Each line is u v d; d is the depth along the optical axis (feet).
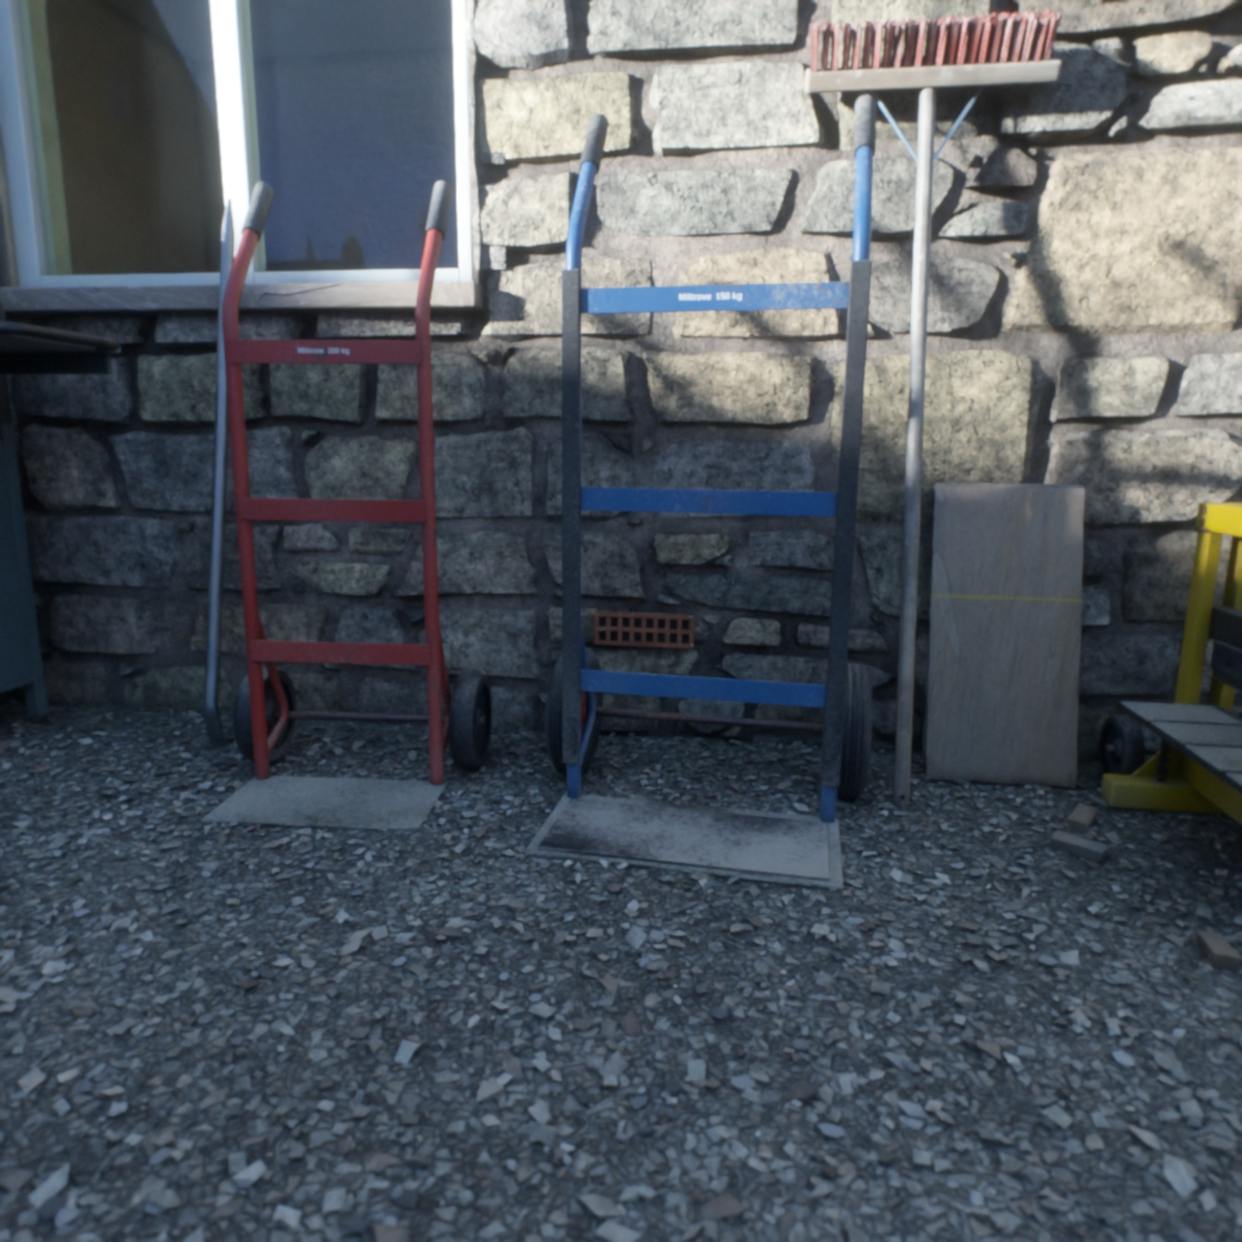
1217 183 5.441
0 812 5.158
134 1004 3.393
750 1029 3.307
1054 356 5.804
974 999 3.508
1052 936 3.968
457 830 4.969
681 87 5.728
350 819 5.043
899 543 6.121
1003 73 5.270
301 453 6.686
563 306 4.789
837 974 3.656
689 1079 3.008
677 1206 2.525
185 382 6.629
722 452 6.172
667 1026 3.303
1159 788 5.325
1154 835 4.963
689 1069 3.060
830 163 5.719
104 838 4.831
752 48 5.667
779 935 3.938
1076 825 5.045
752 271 5.922
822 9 5.589
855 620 6.308
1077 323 5.703
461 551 6.554
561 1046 3.194
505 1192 2.574
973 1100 2.943
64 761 5.970
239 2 6.492
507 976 3.581
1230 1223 2.489
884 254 5.806
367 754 6.188
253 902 4.171
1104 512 5.888
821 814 5.083
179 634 7.079
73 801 5.328
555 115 5.873
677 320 6.059
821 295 4.529
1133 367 5.699
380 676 6.924
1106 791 5.449
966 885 4.429
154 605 7.042
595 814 5.102
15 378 6.886
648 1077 3.049
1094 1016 3.405
